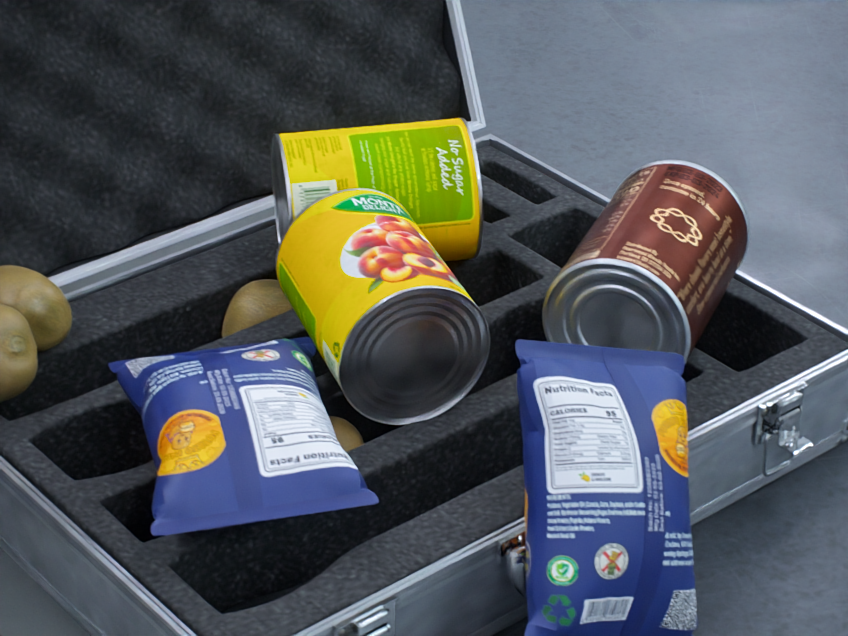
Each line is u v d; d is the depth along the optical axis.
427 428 1.001
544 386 0.909
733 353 1.124
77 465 1.023
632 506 0.908
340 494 0.913
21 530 0.979
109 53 1.122
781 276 1.232
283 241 1.044
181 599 0.891
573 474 0.901
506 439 1.028
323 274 1.002
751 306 1.100
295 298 1.028
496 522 0.940
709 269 1.024
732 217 1.063
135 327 1.080
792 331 1.082
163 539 0.927
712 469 1.020
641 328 1.004
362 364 0.978
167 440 0.923
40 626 0.959
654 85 1.446
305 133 1.099
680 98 1.430
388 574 0.908
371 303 0.965
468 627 0.944
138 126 1.134
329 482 0.913
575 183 1.206
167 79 1.144
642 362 0.955
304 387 0.955
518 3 1.562
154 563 0.911
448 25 1.249
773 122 1.401
